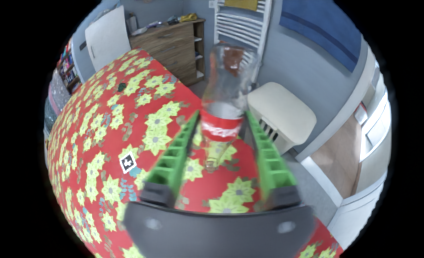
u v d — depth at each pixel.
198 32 1.169
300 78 0.720
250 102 0.726
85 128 0.308
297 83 0.763
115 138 0.295
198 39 1.187
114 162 0.259
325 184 0.984
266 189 0.078
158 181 0.087
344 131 1.360
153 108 0.349
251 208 0.224
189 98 0.369
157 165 0.086
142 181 0.243
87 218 0.148
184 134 0.123
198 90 1.606
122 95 0.386
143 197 0.062
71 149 0.255
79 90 0.464
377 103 0.798
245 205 0.228
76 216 0.124
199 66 1.587
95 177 0.227
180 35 0.992
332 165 1.092
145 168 0.260
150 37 0.814
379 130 0.849
